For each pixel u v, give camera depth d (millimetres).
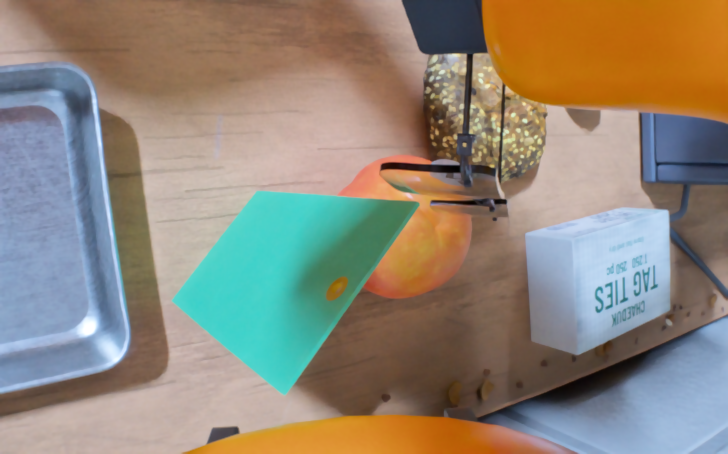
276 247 271
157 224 319
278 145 353
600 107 113
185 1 318
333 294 210
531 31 104
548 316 452
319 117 365
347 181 378
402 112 396
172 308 327
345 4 369
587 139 495
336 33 367
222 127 335
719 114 99
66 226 291
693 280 605
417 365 417
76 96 279
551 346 454
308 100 361
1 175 272
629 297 461
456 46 137
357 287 200
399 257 318
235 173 341
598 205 508
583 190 496
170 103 318
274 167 353
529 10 103
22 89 270
